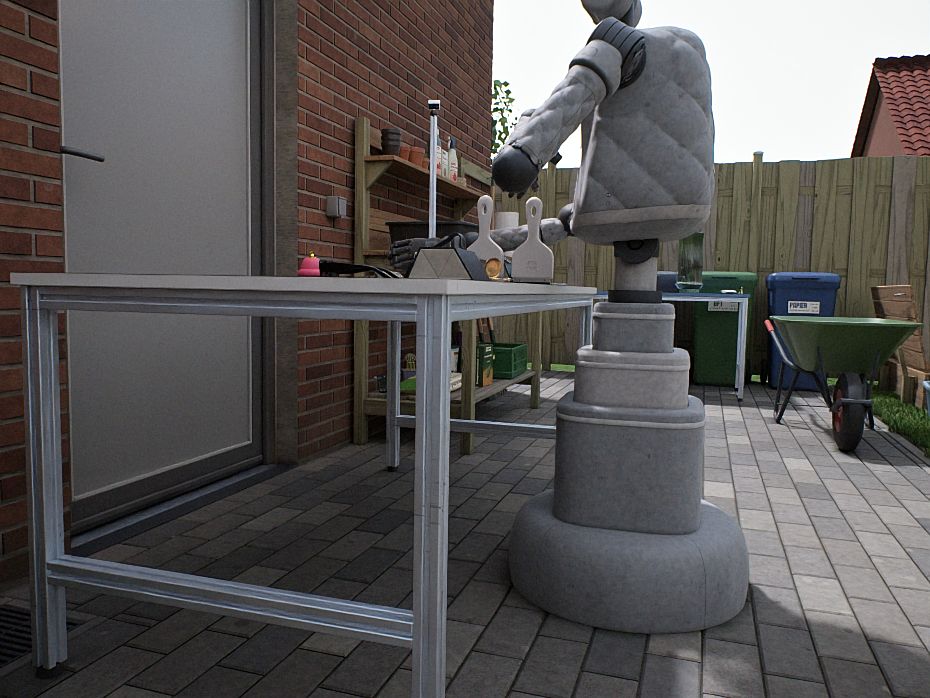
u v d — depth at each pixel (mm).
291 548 1958
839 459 3149
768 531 2179
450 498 2453
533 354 4322
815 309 5229
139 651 1395
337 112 3034
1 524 1644
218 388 2590
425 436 1039
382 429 3613
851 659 1420
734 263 5900
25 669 1322
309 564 1847
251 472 2723
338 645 1434
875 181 5557
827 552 2011
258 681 1308
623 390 1624
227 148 2579
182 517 2200
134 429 2213
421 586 1054
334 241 3053
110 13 2055
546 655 1411
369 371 3436
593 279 6287
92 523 2056
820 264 5702
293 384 2839
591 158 1540
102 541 1981
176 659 1368
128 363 2178
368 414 3243
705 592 1523
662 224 1547
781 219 5766
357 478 2686
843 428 3201
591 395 1649
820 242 5690
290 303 1095
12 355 1651
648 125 1502
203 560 1861
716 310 5441
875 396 4968
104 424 2100
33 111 1675
